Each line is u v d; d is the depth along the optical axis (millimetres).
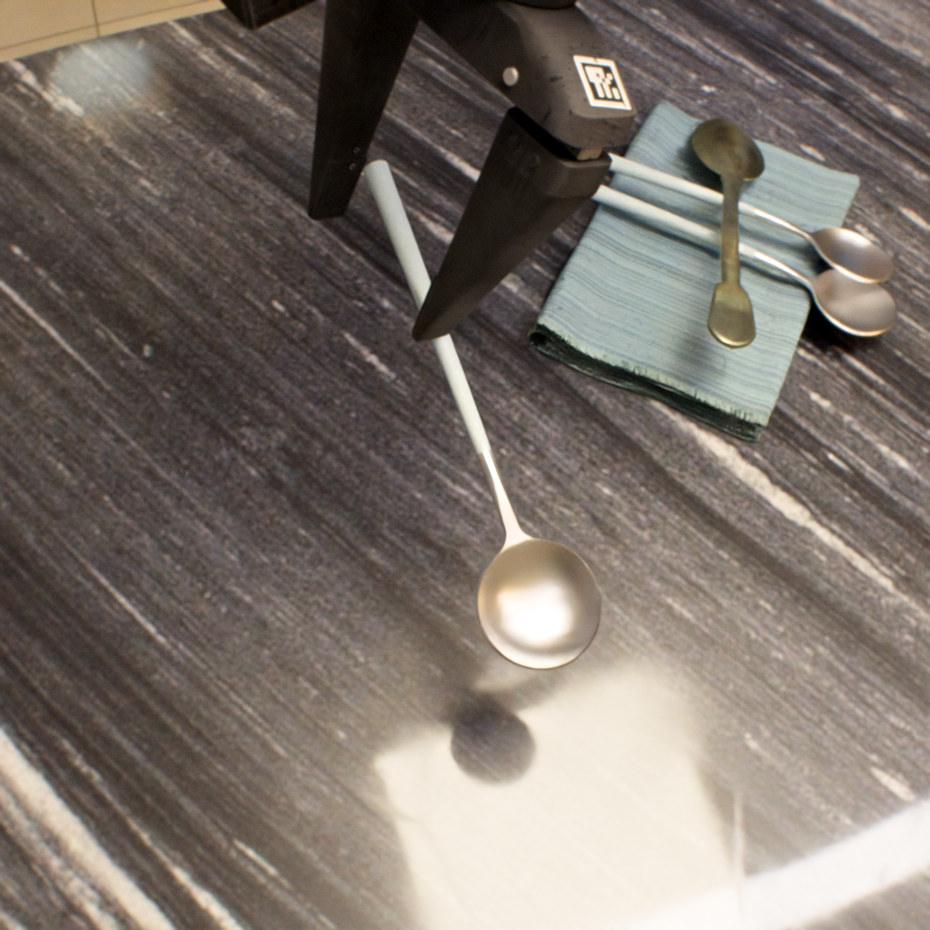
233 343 615
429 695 534
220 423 592
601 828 509
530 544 445
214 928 479
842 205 660
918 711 542
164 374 604
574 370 619
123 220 649
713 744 530
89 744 512
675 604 561
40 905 477
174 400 597
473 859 500
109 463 578
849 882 502
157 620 542
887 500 594
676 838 509
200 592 550
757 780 523
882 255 640
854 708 541
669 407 612
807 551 578
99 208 653
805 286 631
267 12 286
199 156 674
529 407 607
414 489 581
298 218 656
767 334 618
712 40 748
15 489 568
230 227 650
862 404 621
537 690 538
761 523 584
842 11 775
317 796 509
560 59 347
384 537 569
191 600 548
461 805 511
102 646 534
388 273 641
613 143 361
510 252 395
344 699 530
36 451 579
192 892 485
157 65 709
